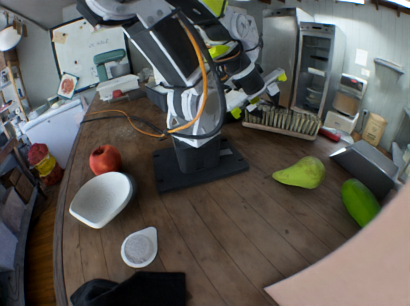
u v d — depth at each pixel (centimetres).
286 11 169.7
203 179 27.1
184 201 24.6
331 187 23.6
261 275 14.5
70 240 17.6
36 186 113.3
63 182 28.6
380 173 18.2
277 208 22.1
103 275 14.3
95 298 8.7
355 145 28.9
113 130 48.7
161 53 16.0
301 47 188.0
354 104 152.1
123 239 19.1
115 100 73.2
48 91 148.9
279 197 23.7
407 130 112.9
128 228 20.6
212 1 15.1
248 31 22.2
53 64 135.1
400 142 131.1
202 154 27.0
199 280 14.8
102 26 11.7
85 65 127.6
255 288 13.3
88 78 137.3
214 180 28.1
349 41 153.7
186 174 28.4
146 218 22.1
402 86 99.6
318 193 23.1
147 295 12.8
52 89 151.8
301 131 37.3
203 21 19.4
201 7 16.1
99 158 26.1
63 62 110.1
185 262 16.7
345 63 182.7
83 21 98.2
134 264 16.1
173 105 23.8
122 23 12.4
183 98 21.8
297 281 7.6
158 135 41.8
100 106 79.0
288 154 32.7
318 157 31.0
